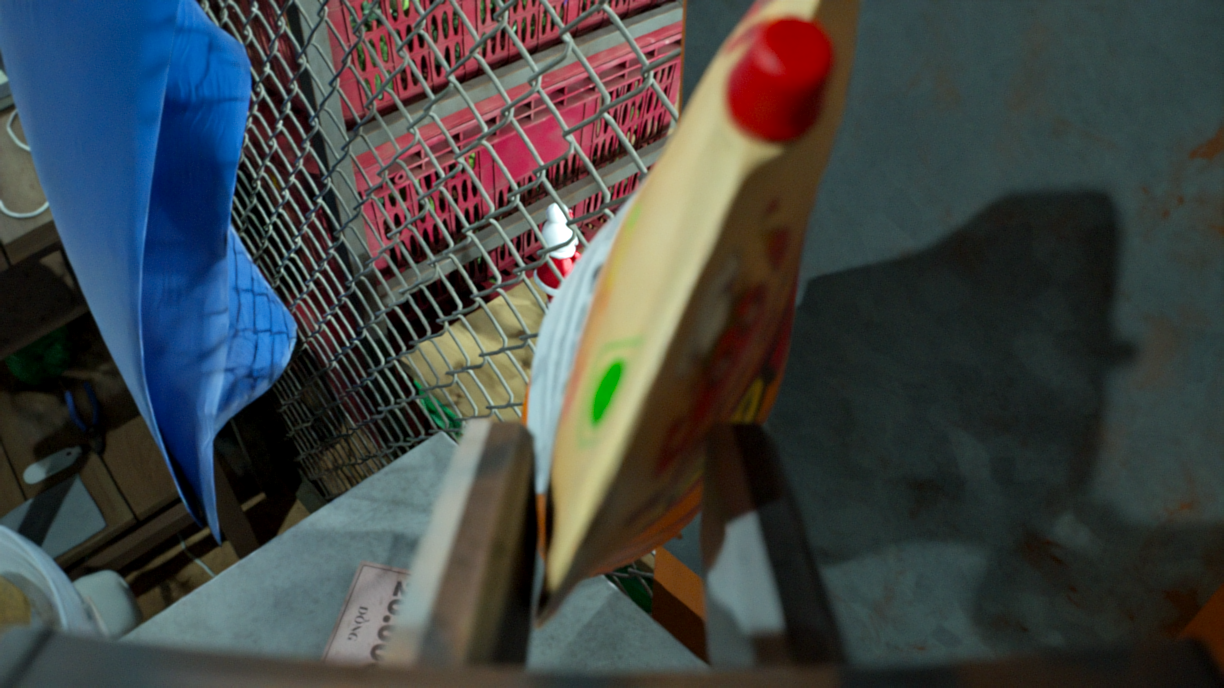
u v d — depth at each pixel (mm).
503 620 86
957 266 287
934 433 331
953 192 274
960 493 335
